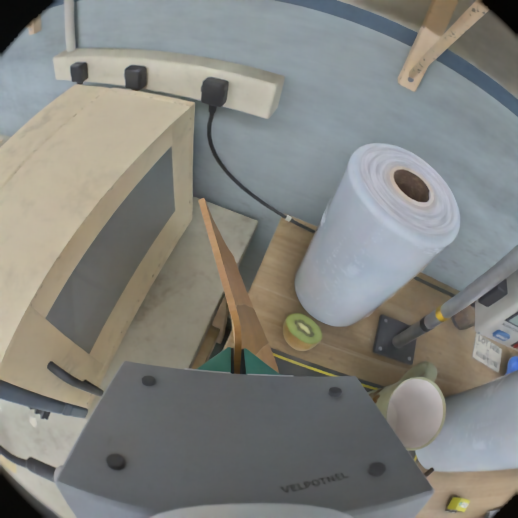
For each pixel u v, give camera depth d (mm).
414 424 365
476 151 352
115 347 431
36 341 223
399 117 369
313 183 530
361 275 351
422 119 356
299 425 101
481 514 314
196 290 531
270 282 507
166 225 472
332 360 458
